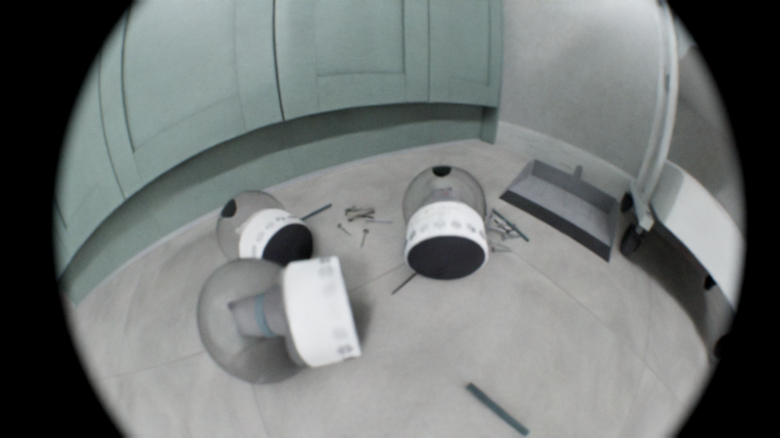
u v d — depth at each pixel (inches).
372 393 4.65
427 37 13.07
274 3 5.98
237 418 2.95
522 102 21.44
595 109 13.13
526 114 21.84
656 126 5.13
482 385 4.63
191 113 6.93
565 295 6.82
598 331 4.95
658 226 9.32
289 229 6.82
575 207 12.59
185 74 5.05
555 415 3.06
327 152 17.14
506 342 5.71
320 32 9.17
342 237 10.53
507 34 17.02
